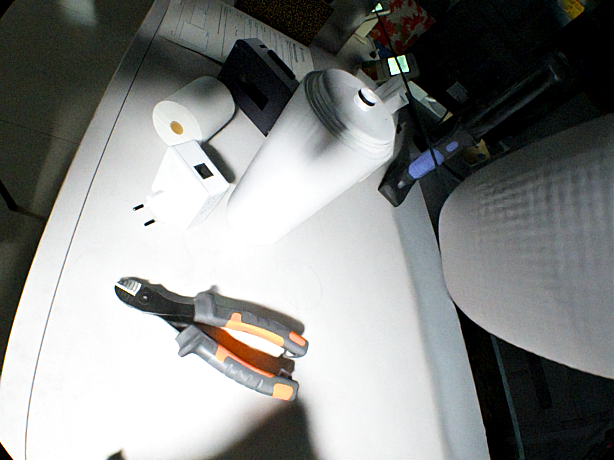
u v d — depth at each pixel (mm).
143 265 294
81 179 294
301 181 276
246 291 344
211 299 294
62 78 1168
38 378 208
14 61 1063
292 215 320
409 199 656
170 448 238
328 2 645
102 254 276
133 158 337
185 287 308
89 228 279
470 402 476
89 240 275
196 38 489
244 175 336
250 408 290
